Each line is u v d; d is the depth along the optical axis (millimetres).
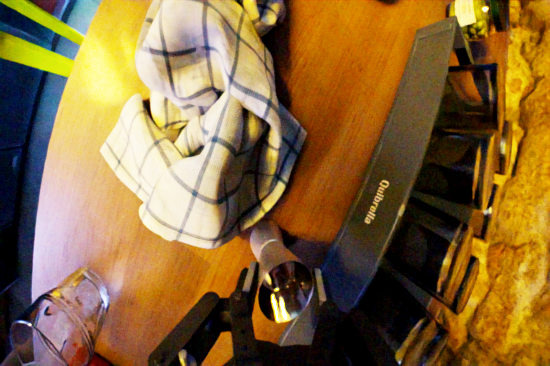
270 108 137
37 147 682
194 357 88
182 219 129
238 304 113
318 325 97
